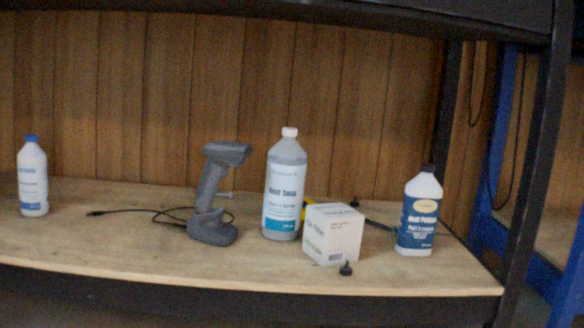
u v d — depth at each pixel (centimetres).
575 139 141.4
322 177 139.8
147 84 130.6
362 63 132.3
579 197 146.7
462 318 87.5
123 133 133.5
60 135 132.6
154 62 129.2
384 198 142.4
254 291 83.3
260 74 131.6
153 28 126.9
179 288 82.5
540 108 78.4
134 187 127.8
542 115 77.6
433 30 94.4
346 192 141.3
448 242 108.0
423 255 98.6
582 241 85.2
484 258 149.7
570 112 139.0
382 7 72.7
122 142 134.2
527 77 135.5
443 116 127.6
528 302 128.2
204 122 134.1
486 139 134.1
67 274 80.9
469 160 141.0
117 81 129.8
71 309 106.5
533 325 115.0
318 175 139.6
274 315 84.7
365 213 124.4
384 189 141.7
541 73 78.1
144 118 132.8
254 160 137.5
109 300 82.5
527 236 82.8
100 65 128.4
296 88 133.1
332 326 113.2
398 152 139.1
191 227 97.2
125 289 82.1
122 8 107.4
